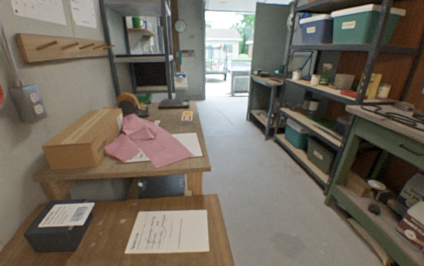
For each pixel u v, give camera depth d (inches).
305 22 76.65
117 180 53.02
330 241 51.67
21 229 19.88
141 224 21.23
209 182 76.41
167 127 37.67
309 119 84.90
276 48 122.19
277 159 92.47
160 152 28.04
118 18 58.46
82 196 34.68
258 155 96.00
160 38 146.66
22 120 21.63
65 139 24.18
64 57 29.39
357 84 65.83
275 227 56.58
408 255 37.11
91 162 24.58
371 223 46.60
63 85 30.44
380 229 44.04
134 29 65.08
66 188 25.91
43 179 22.99
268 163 89.21
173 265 17.09
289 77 97.22
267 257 48.03
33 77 23.81
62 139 24.24
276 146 104.99
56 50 27.36
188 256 17.91
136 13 57.16
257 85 131.97
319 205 64.46
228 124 135.65
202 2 157.37
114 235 19.85
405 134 36.22
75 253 17.77
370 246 49.55
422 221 36.36
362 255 47.33
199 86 194.28
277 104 127.10
